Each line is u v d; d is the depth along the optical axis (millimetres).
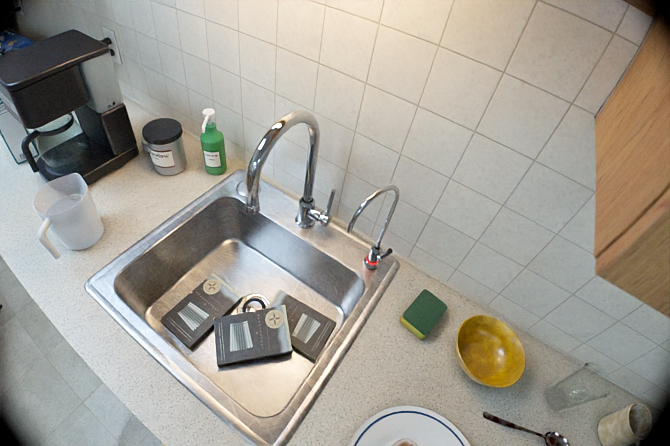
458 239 714
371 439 555
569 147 487
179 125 877
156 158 878
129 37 948
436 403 622
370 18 544
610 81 406
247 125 883
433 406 618
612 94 405
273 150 883
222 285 890
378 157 705
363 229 868
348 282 836
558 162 509
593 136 457
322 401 601
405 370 659
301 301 914
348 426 578
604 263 236
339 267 823
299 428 565
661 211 191
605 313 607
